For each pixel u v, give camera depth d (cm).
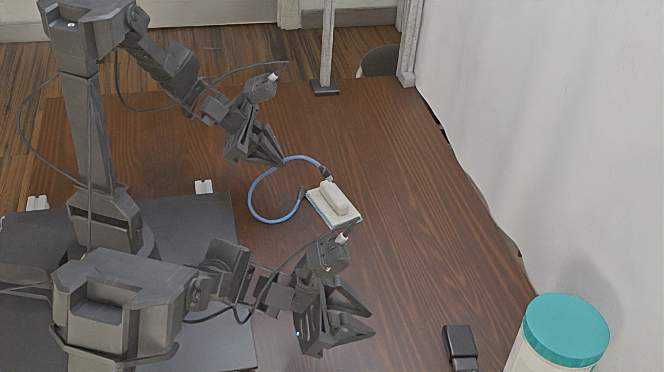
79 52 76.7
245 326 98.0
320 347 82.4
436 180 132.7
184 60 100.5
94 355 47.7
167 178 128.1
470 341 100.2
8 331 94.8
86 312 48.2
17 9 304.4
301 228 119.8
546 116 105.1
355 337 89.5
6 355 91.8
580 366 82.7
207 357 93.5
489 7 118.2
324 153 137.2
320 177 131.2
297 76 304.8
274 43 327.3
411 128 146.0
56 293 49.9
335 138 141.5
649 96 81.2
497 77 119.0
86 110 81.8
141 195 123.9
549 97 103.5
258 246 115.7
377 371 97.7
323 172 119.2
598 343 83.4
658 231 81.5
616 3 84.7
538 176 110.0
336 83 156.3
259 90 106.7
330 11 143.1
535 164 110.2
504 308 108.4
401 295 109.2
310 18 338.2
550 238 105.5
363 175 132.5
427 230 121.4
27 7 304.8
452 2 135.2
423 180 132.4
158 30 330.2
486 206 155.2
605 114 88.9
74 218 93.9
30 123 265.0
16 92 281.0
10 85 284.8
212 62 309.7
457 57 135.8
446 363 99.5
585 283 98.8
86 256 53.4
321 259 81.1
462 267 114.9
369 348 100.8
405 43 154.3
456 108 137.6
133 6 79.5
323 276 81.8
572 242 100.2
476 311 107.6
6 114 268.6
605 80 88.0
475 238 120.6
